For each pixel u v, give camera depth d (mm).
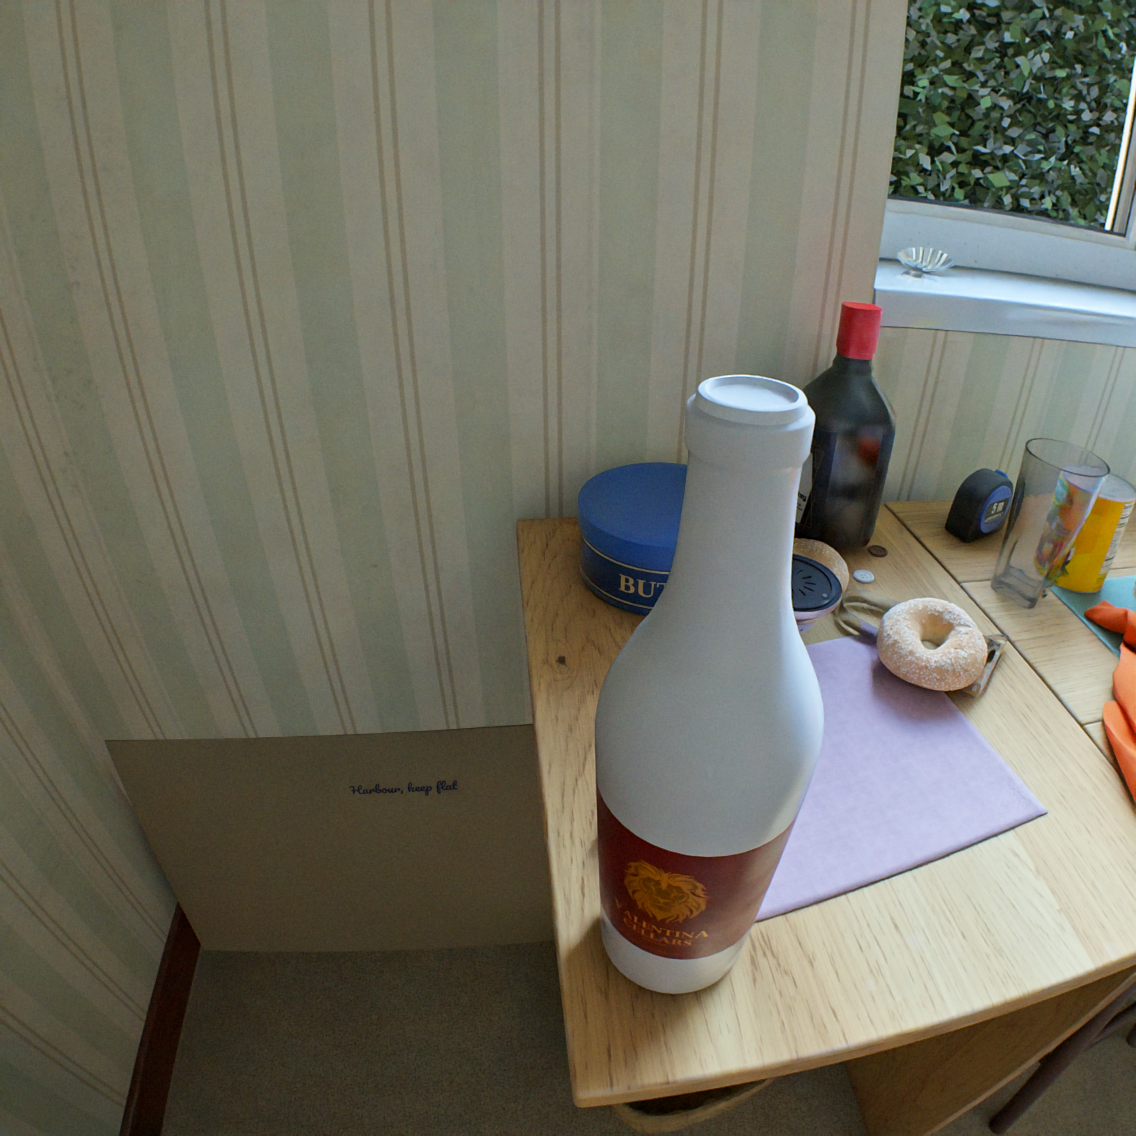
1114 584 596
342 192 523
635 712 219
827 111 522
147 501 652
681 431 682
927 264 746
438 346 608
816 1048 280
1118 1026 705
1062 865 351
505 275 580
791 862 369
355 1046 903
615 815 243
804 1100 833
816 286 612
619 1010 302
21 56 408
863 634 537
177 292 546
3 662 658
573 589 594
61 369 564
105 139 463
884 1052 761
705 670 204
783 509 184
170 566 697
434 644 794
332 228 538
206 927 988
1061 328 650
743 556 188
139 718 811
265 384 605
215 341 576
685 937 266
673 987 299
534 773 913
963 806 393
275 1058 874
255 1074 849
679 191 554
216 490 656
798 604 495
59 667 753
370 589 743
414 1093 849
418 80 481
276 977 986
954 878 353
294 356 595
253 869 941
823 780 418
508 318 602
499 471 685
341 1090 844
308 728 848
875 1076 777
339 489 674
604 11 465
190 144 480
